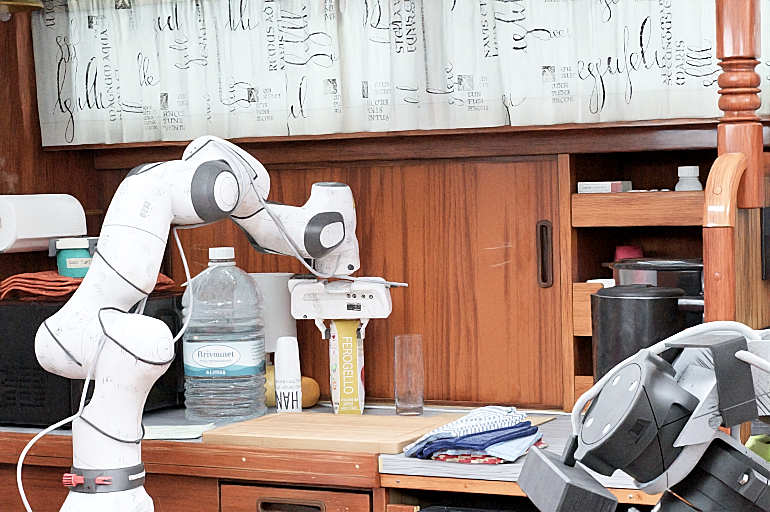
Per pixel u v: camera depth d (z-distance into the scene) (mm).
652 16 3014
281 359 3389
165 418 3465
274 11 3361
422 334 3538
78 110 3603
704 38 2947
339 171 3612
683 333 991
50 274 3437
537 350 3418
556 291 3393
